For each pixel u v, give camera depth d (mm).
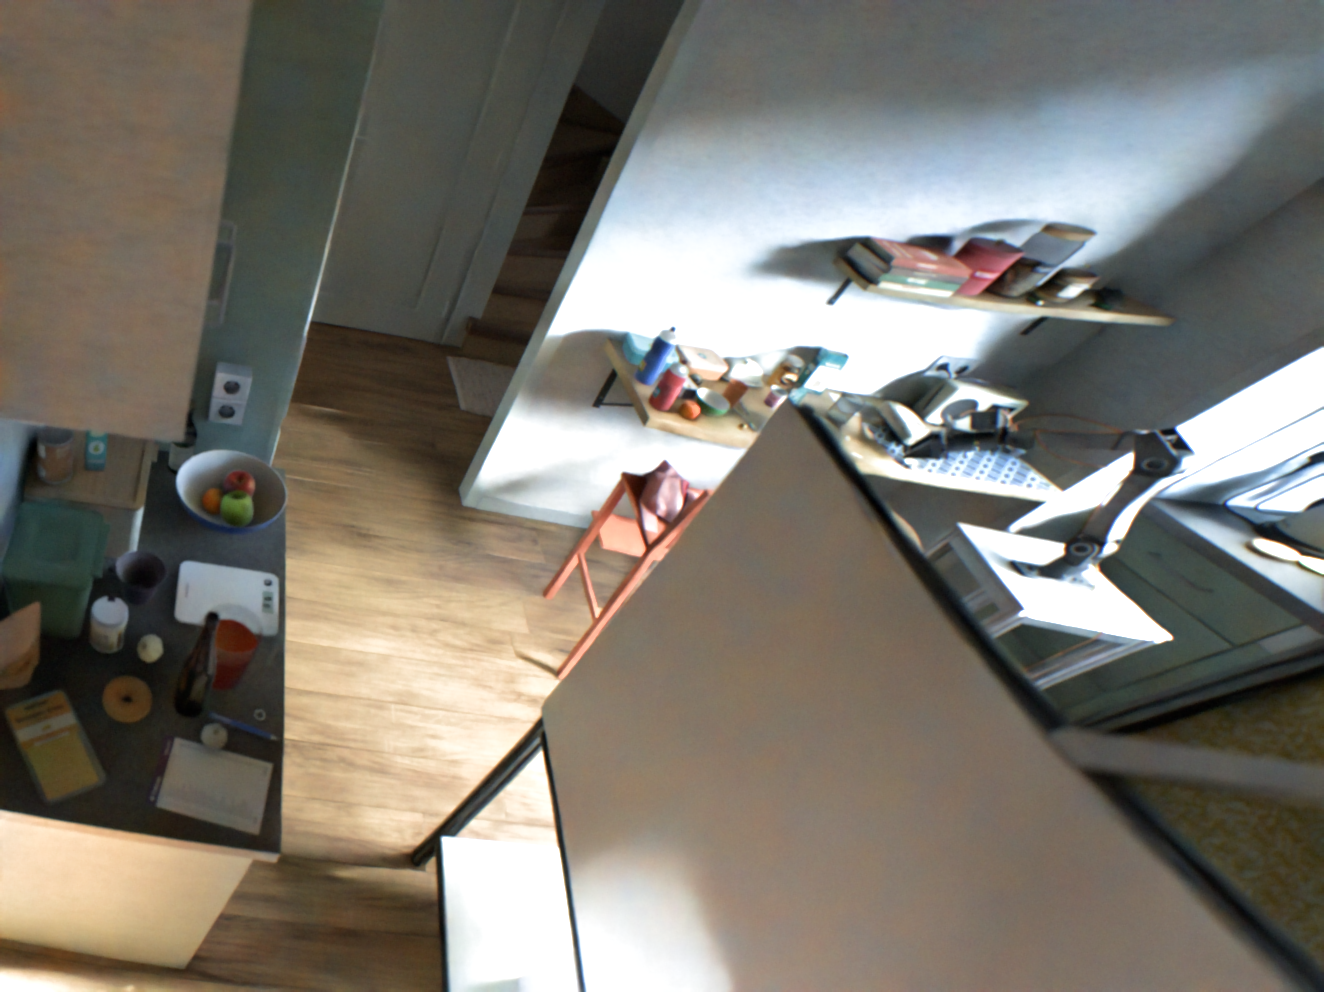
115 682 1524
